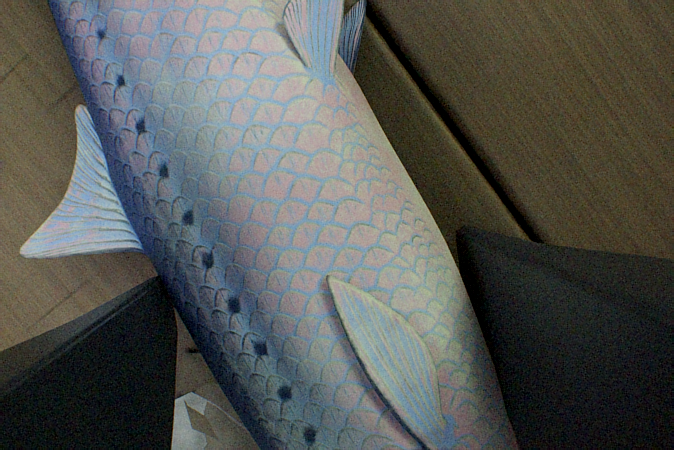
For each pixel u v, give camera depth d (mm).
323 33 91
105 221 111
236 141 90
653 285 61
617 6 109
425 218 97
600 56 111
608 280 65
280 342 94
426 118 117
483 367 97
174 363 110
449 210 121
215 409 134
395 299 90
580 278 68
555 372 77
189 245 98
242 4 91
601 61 112
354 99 96
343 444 94
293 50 91
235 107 90
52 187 129
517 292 86
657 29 109
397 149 119
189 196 96
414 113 117
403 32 114
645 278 64
